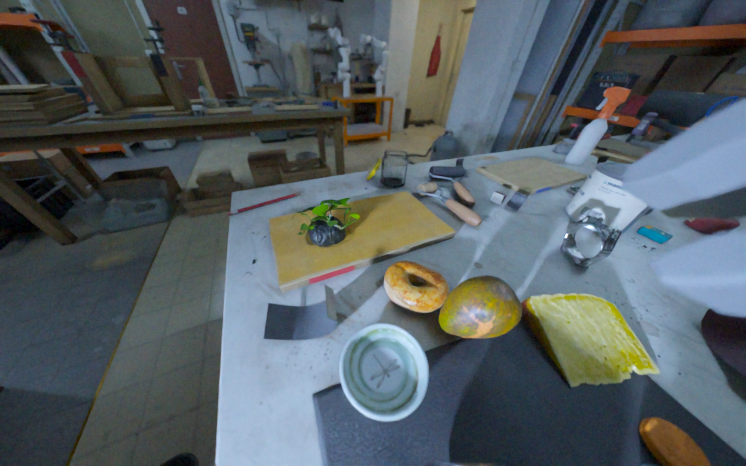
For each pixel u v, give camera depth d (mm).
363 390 213
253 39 2808
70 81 2365
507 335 272
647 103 1162
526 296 323
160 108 1411
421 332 274
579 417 208
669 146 119
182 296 1223
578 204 485
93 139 1256
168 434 765
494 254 395
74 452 713
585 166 809
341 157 2022
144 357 962
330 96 3449
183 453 679
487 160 806
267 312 269
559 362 240
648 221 510
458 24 3955
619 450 189
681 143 114
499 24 1991
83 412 798
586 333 259
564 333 258
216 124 1475
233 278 329
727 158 102
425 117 5094
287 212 477
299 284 316
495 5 1978
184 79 3018
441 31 4082
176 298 1211
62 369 905
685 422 206
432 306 275
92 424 773
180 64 2912
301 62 3227
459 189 547
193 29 2772
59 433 748
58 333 1023
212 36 2884
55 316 1089
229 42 2988
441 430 198
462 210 468
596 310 278
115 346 991
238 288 315
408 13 3205
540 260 387
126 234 1623
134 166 2632
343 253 361
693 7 1645
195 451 735
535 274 360
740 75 1498
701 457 177
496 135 2627
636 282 353
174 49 2806
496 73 2136
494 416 207
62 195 1798
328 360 244
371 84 3641
